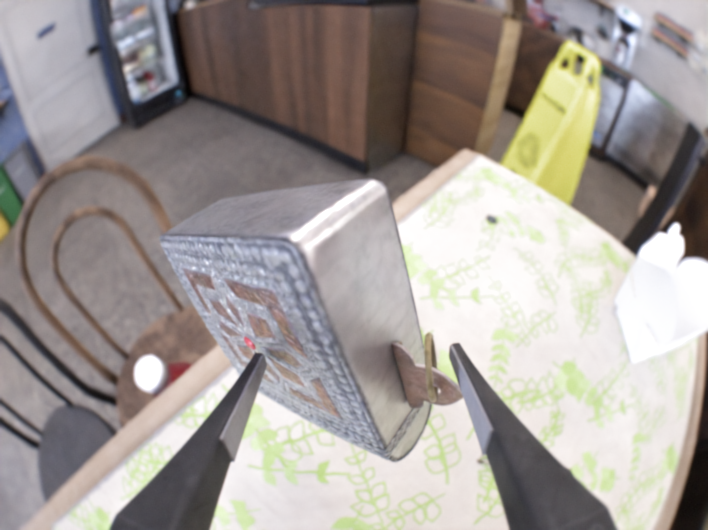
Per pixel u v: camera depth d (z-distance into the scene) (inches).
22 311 41.81
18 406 28.40
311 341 4.18
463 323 12.30
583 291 13.21
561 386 10.42
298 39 51.19
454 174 18.38
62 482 13.12
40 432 15.13
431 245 14.77
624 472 7.46
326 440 9.56
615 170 77.75
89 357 19.05
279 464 8.96
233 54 67.60
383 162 68.28
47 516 4.75
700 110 42.95
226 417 3.63
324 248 3.52
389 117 59.84
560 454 8.70
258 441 9.40
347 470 8.94
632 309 10.90
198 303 6.68
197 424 9.54
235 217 4.87
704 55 28.61
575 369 10.80
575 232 15.73
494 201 16.94
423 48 50.06
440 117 58.85
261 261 3.75
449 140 61.11
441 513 7.90
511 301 12.91
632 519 5.74
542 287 13.36
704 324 8.10
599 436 8.83
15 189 58.08
